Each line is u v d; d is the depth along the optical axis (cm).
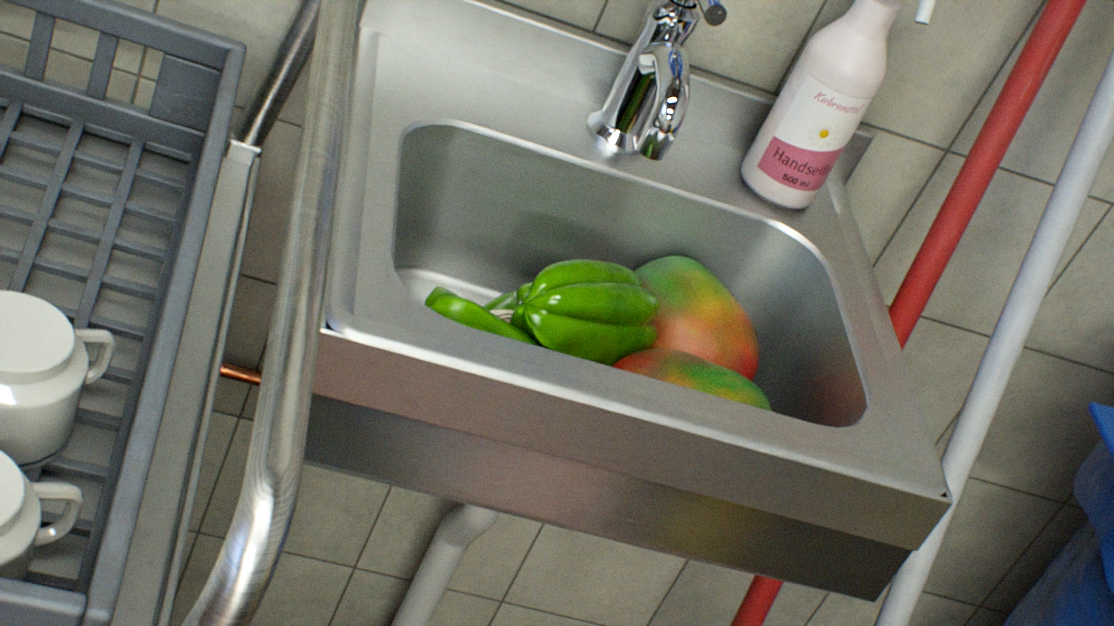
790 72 116.4
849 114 109.4
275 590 149.0
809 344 109.3
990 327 132.5
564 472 91.6
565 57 113.2
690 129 117.4
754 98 116.1
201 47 102.6
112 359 90.8
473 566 148.2
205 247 101.9
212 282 99.4
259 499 60.7
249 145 110.0
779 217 113.3
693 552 96.3
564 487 92.4
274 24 112.3
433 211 109.8
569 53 113.1
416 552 146.7
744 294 115.3
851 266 111.7
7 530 70.5
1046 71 108.9
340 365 85.6
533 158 108.3
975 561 150.4
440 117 105.8
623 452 90.5
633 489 92.7
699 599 152.4
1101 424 113.5
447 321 88.6
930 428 139.5
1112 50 106.9
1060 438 140.8
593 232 111.9
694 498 93.4
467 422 88.6
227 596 60.0
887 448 95.6
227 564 60.0
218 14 111.7
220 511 142.2
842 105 108.7
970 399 112.7
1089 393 137.6
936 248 114.1
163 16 102.2
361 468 90.7
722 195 112.5
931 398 137.2
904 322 116.5
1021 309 110.2
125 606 77.9
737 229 112.7
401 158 104.3
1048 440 140.9
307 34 104.9
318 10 103.9
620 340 100.3
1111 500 118.1
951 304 130.8
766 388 113.0
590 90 115.0
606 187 110.0
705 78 115.1
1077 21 115.0
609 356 100.5
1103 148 107.3
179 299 81.4
